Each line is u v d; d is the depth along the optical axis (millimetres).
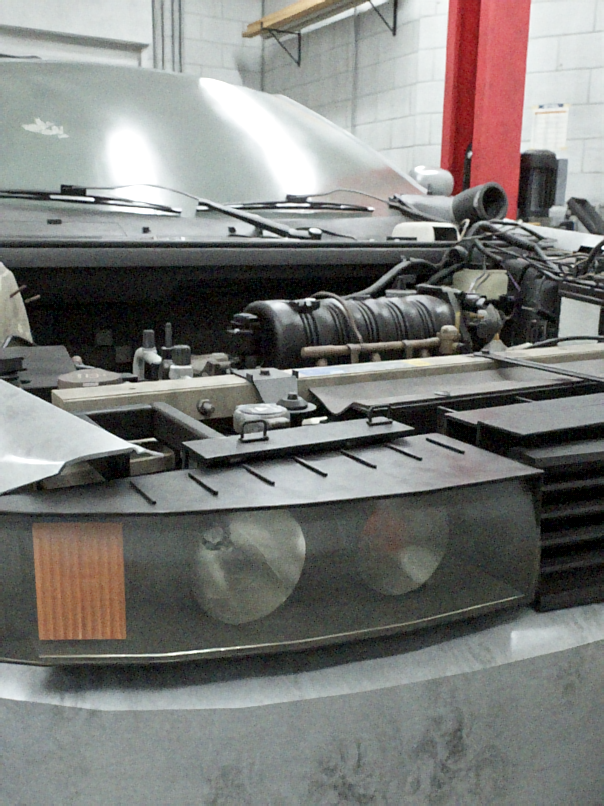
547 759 647
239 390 848
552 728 643
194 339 1774
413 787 602
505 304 2003
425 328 1464
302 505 538
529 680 633
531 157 3360
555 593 665
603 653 665
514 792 639
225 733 561
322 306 1384
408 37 5405
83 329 1649
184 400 819
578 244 2095
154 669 578
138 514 517
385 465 626
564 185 3454
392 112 5636
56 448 562
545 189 3396
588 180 4898
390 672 599
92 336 1661
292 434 674
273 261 1678
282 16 6134
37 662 537
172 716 559
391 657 608
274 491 560
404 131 5539
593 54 4755
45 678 576
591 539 686
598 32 4722
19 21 5976
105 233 1707
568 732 651
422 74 5301
